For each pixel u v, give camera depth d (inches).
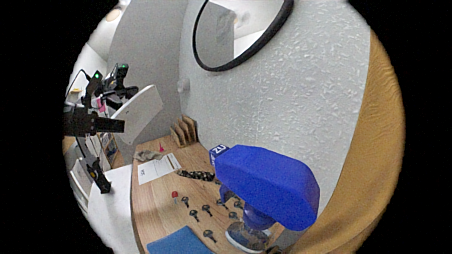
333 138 5.28
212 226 7.55
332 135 5.31
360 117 3.25
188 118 23.47
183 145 21.75
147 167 14.32
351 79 3.18
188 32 16.96
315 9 2.18
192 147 22.01
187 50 18.81
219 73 12.66
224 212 9.27
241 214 9.04
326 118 5.47
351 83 3.28
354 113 3.66
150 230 5.06
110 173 11.34
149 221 6.06
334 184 5.28
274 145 9.50
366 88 2.33
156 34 15.72
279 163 2.16
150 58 18.29
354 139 3.84
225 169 2.44
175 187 11.82
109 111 14.06
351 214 2.20
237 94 11.37
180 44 21.97
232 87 11.64
